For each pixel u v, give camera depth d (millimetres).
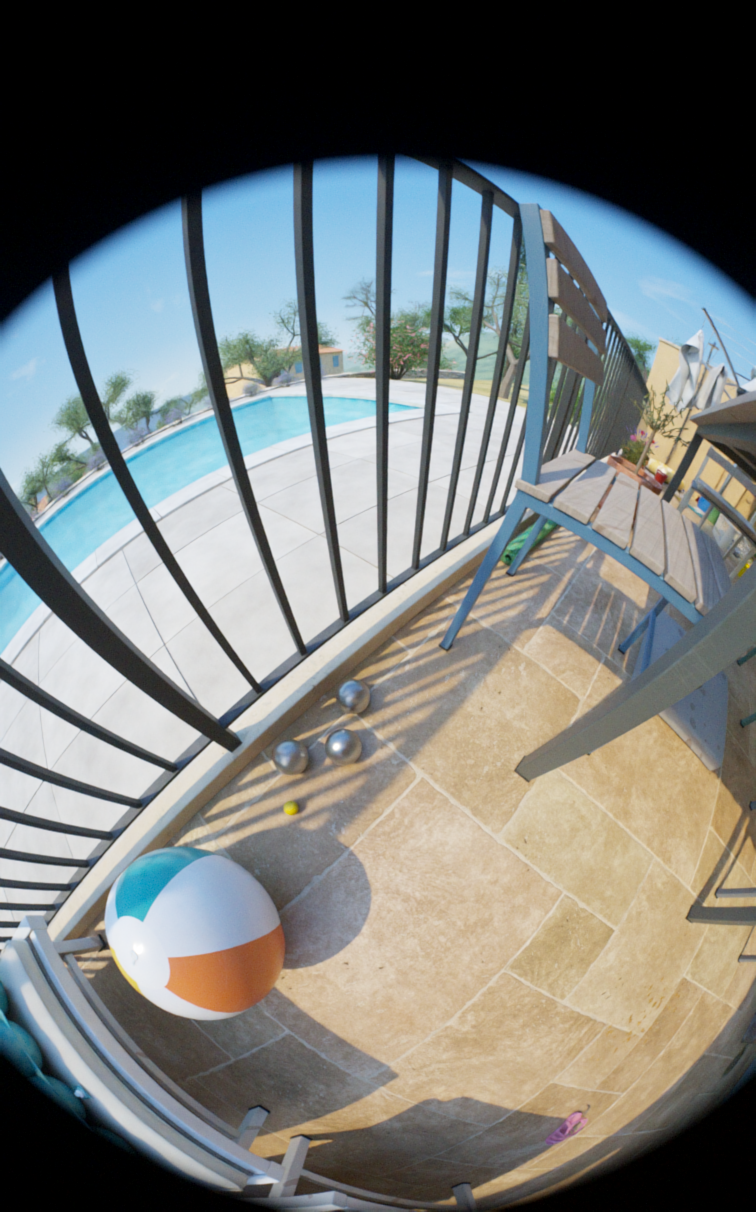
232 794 557
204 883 290
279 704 590
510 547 845
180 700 358
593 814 540
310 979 386
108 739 285
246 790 563
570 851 506
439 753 611
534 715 652
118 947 172
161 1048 202
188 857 323
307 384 208
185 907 244
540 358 165
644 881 450
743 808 483
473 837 531
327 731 631
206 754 535
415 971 402
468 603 561
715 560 300
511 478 700
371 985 386
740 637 131
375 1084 244
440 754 610
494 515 806
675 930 363
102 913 372
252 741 553
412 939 436
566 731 436
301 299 111
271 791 566
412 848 522
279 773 585
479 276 137
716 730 558
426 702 664
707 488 595
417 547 603
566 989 349
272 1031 308
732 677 728
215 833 516
